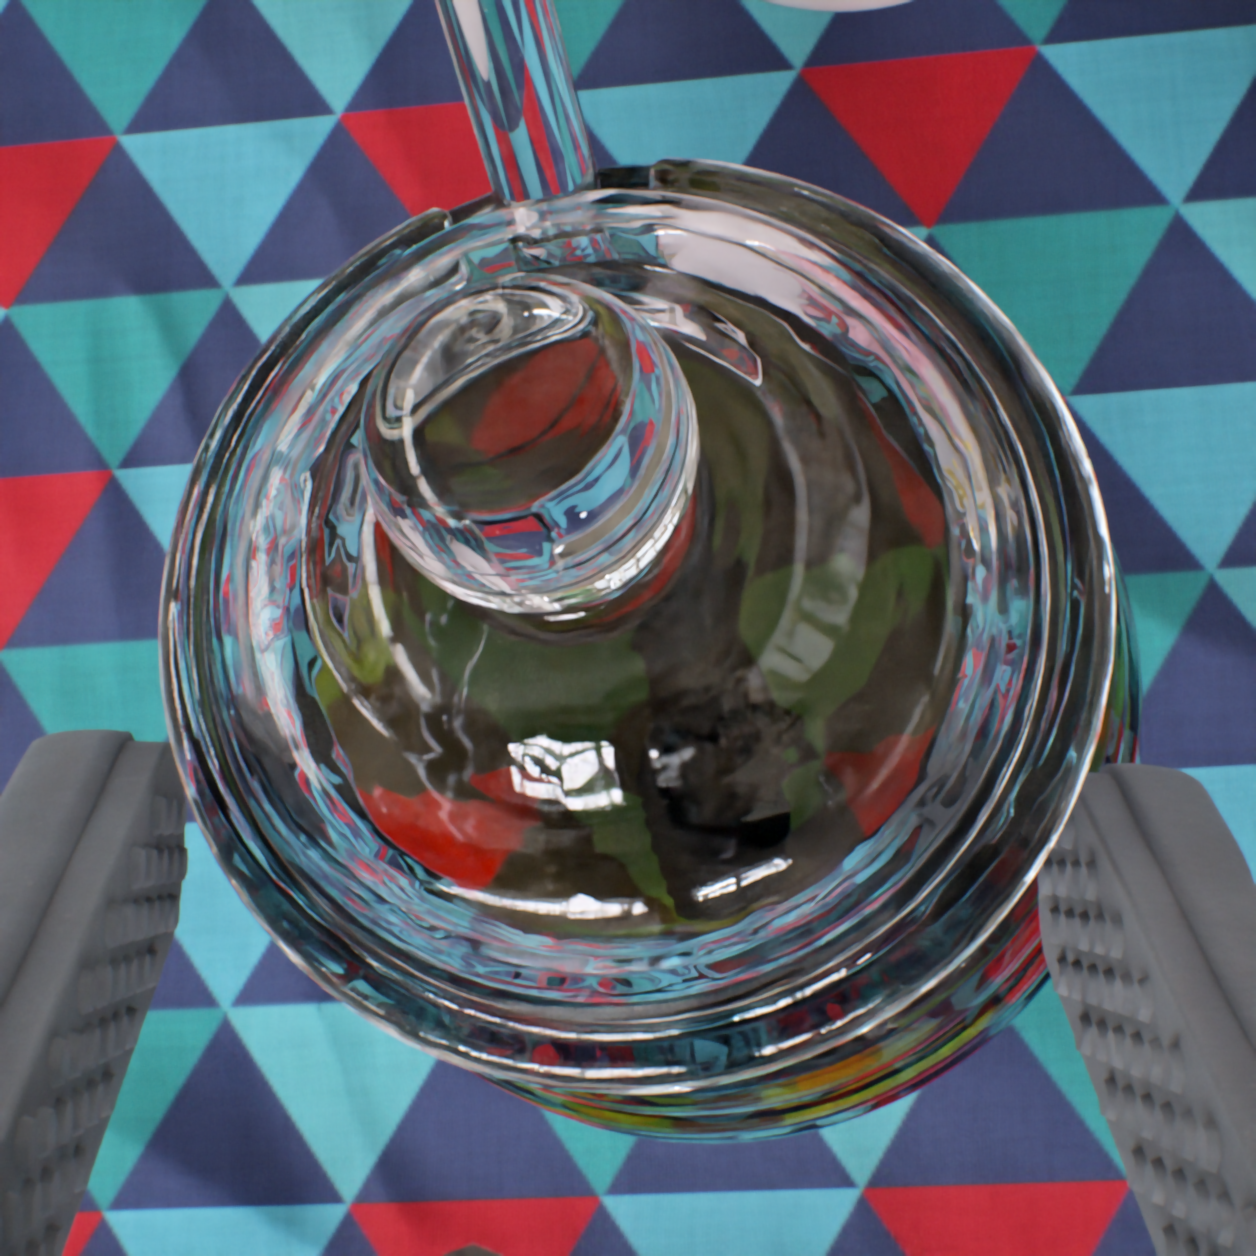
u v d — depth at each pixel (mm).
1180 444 256
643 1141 249
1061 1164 242
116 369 278
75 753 166
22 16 290
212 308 277
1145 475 256
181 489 273
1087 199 264
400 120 279
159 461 274
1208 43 266
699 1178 247
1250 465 255
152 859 161
